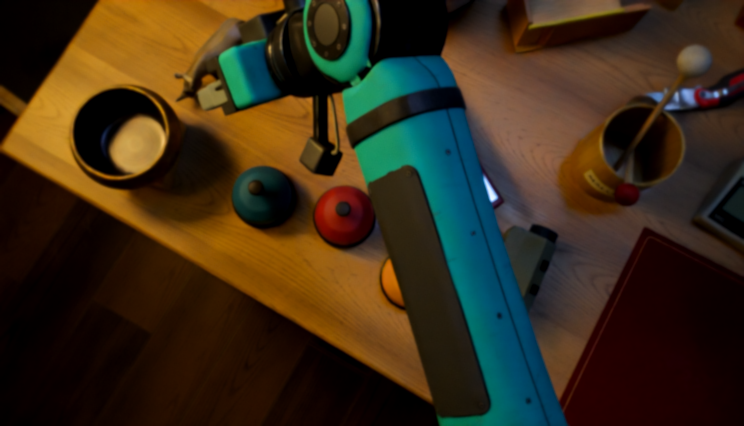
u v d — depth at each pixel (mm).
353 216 921
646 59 1013
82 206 1812
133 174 870
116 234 1804
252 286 960
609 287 970
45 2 1378
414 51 538
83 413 1746
